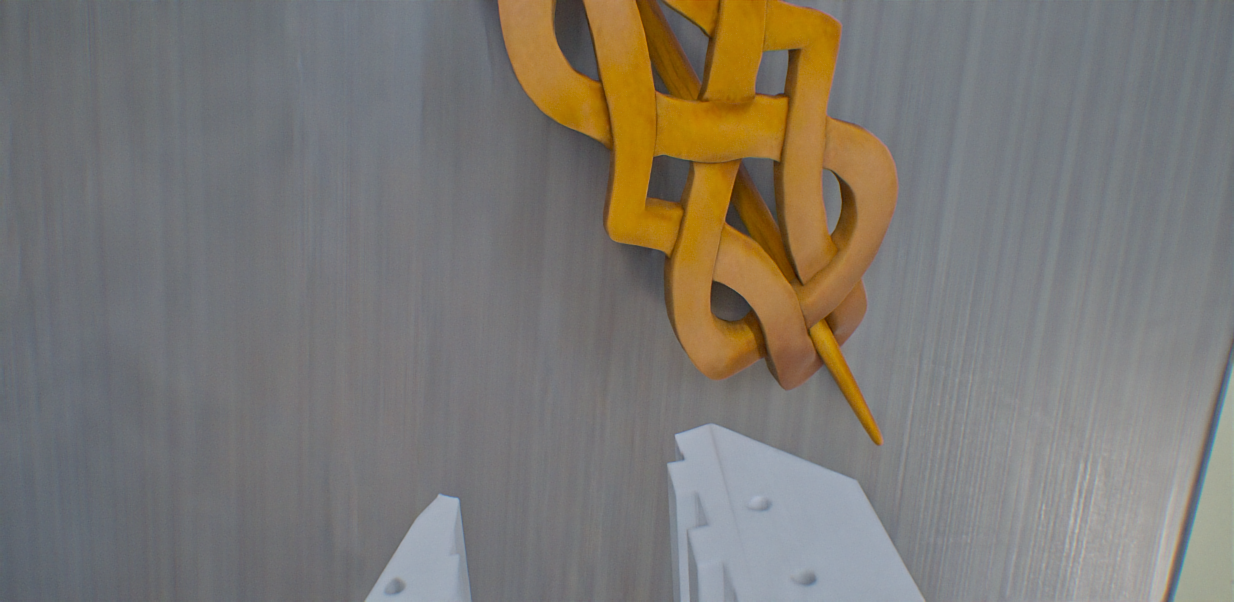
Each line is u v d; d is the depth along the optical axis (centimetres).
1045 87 23.3
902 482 25.0
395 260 20.9
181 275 20.0
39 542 20.6
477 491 22.5
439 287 21.2
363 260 20.7
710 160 19.3
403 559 10.1
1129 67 23.6
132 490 20.8
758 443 11.0
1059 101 23.4
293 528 21.7
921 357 24.2
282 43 19.4
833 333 22.7
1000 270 24.1
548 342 22.0
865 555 9.4
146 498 20.9
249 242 20.1
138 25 18.8
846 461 24.5
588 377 22.4
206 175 19.7
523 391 22.2
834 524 9.8
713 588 9.6
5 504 20.3
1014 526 26.0
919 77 22.5
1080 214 24.3
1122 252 24.8
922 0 22.1
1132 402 25.9
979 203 23.6
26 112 18.7
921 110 22.7
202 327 20.3
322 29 19.5
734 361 21.0
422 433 21.9
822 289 21.1
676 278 19.7
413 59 20.0
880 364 24.0
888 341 23.9
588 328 22.2
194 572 21.5
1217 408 26.6
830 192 22.7
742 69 19.0
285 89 19.6
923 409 24.6
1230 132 24.7
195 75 19.2
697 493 10.4
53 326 19.7
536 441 22.5
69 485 20.5
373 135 20.2
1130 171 24.3
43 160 19.0
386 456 21.8
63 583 20.9
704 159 19.3
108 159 19.2
